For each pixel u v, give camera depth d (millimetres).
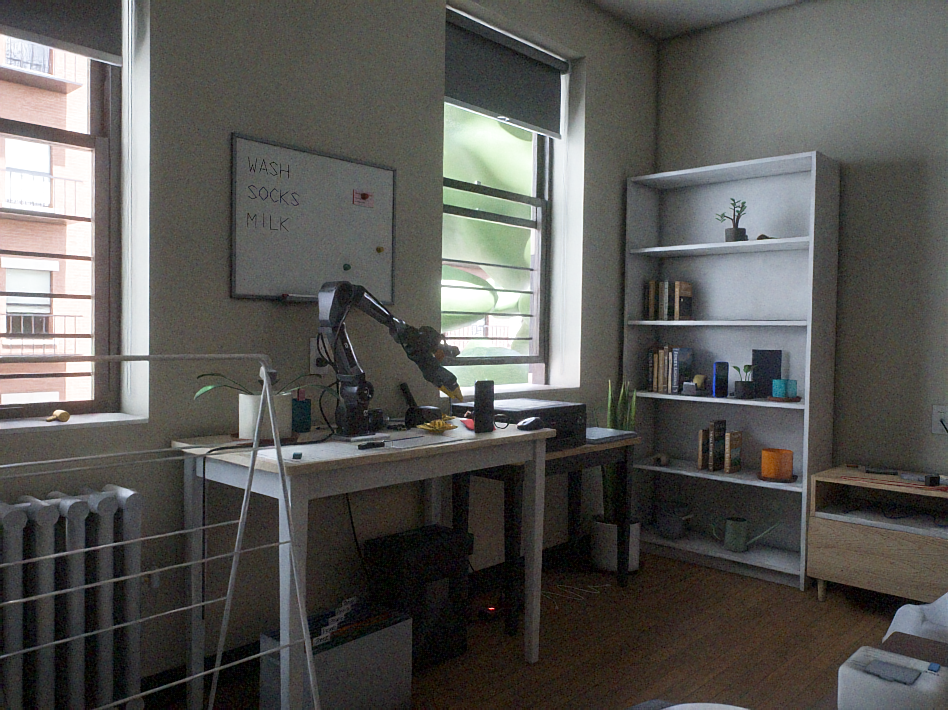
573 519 3334
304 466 1734
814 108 3420
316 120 2422
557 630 2702
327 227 2459
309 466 1744
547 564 3380
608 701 2186
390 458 1922
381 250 2604
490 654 2492
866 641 2647
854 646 2602
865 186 3281
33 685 1754
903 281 3186
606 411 3694
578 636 2652
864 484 2906
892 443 3220
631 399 3766
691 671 2389
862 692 1230
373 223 2596
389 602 2325
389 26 2629
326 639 1938
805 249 3427
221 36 2178
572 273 3542
